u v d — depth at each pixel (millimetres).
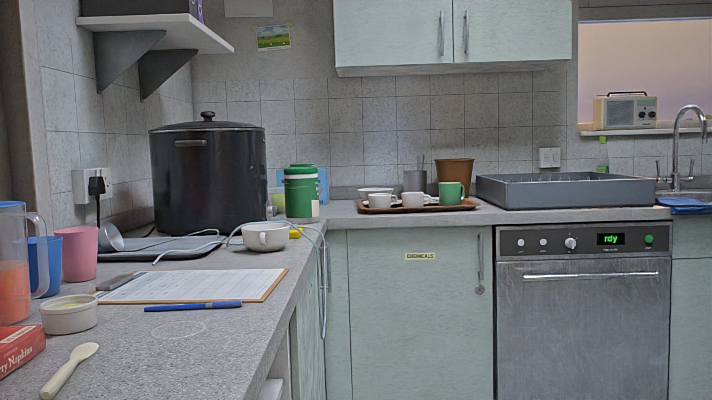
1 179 1099
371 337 1888
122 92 1687
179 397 539
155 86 1826
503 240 1831
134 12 1437
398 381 1903
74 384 577
